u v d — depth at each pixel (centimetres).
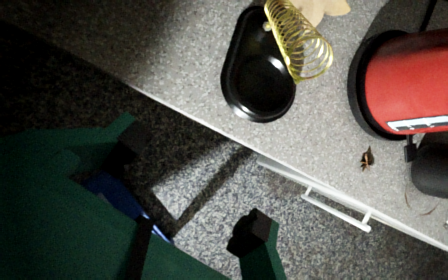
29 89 95.1
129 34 33.0
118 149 10.7
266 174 138.3
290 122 44.1
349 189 50.9
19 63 94.1
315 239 155.6
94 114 103.2
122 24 32.5
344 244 165.3
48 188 7.1
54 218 6.8
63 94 98.2
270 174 139.3
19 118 94.9
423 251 197.9
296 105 44.3
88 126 102.7
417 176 54.2
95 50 31.6
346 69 47.8
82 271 6.7
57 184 7.3
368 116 48.3
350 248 167.7
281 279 12.8
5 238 6.3
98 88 102.8
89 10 31.0
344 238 164.8
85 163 10.2
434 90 36.7
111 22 32.0
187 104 37.2
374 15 49.2
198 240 127.0
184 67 36.5
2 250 6.2
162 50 35.0
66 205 7.2
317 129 46.5
